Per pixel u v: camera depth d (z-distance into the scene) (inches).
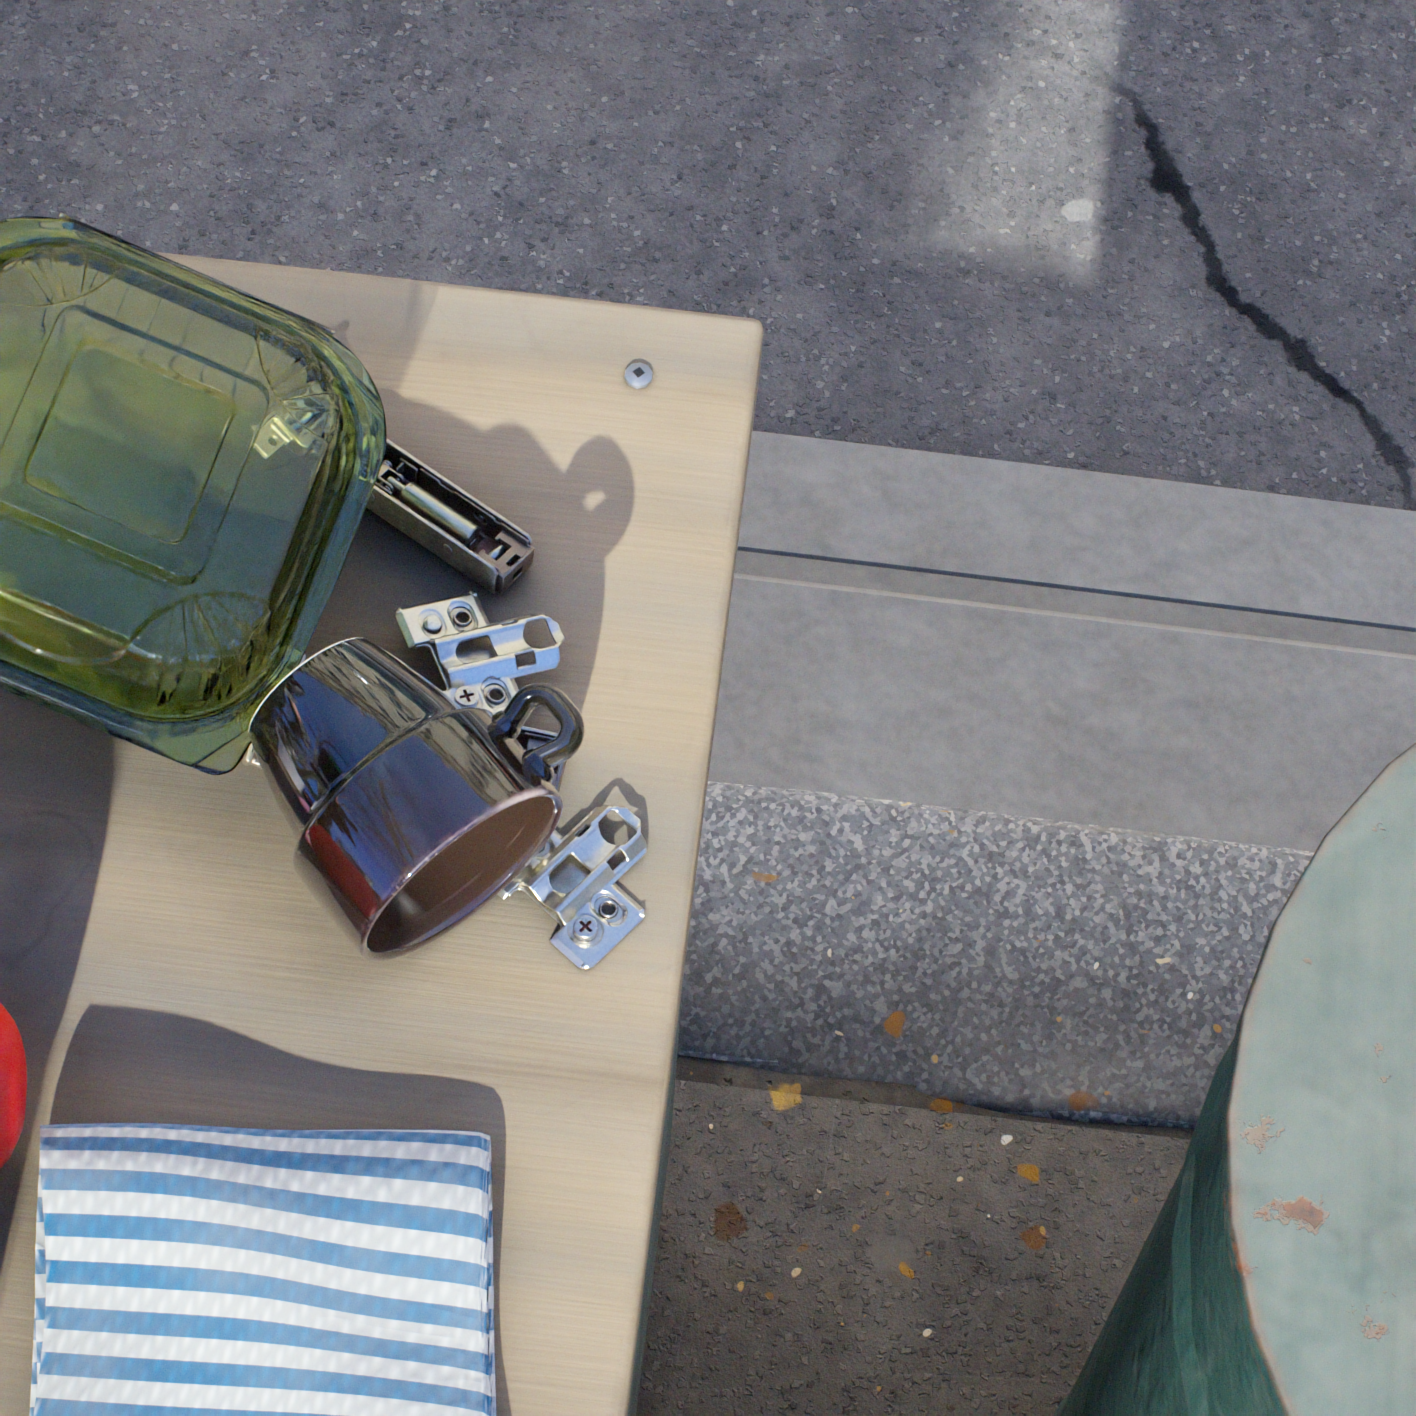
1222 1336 45.98
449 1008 43.27
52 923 43.57
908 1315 78.29
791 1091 80.82
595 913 43.80
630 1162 42.49
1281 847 83.94
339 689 42.00
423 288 47.73
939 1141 80.09
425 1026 43.16
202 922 43.64
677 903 43.97
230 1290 40.63
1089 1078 80.98
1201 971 82.11
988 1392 77.58
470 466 46.56
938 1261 78.86
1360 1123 44.00
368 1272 40.97
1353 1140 43.90
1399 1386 42.54
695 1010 81.38
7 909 43.63
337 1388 40.35
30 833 44.08
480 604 45.37
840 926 82.31
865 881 82.85
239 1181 41.11
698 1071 80.96
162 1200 40.83
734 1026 81.26
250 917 43.70
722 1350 77.81
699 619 45.69
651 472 46.61
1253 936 82.54
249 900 43.79
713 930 82.15
